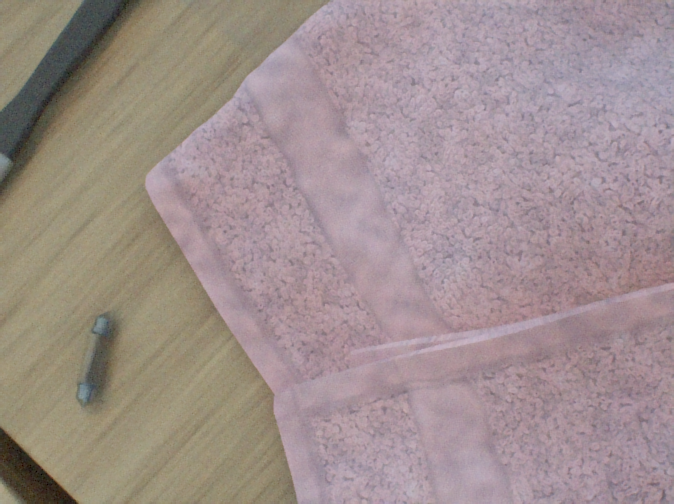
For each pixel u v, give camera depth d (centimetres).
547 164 39.1
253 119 42.7
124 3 44.9
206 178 42.9
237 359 43.8
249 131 42.8
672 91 39.3
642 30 41.7
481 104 40.0
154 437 43.4
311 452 42.5
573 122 39.0
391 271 41.6
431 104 41.2
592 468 39.9
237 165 42.9
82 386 42.8
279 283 43.0
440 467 40.9
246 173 42.9
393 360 41.3
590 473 39.9
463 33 41.1
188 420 43.5
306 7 45.5
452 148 40.5
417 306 41.1
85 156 44.8
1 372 43.7
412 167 41.5
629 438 39.9
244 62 45.3
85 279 44.2
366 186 42.2
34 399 43.6
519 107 39.6
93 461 43.3
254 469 43.2
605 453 39.9
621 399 39.9
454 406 40.9
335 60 42.8
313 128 42.8
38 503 48.4
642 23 41.8
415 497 40.9
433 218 40.9
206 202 43.0
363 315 42.4
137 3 45.6
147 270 44.2
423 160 41.3
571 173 38.8
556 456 40.1
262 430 43.4
